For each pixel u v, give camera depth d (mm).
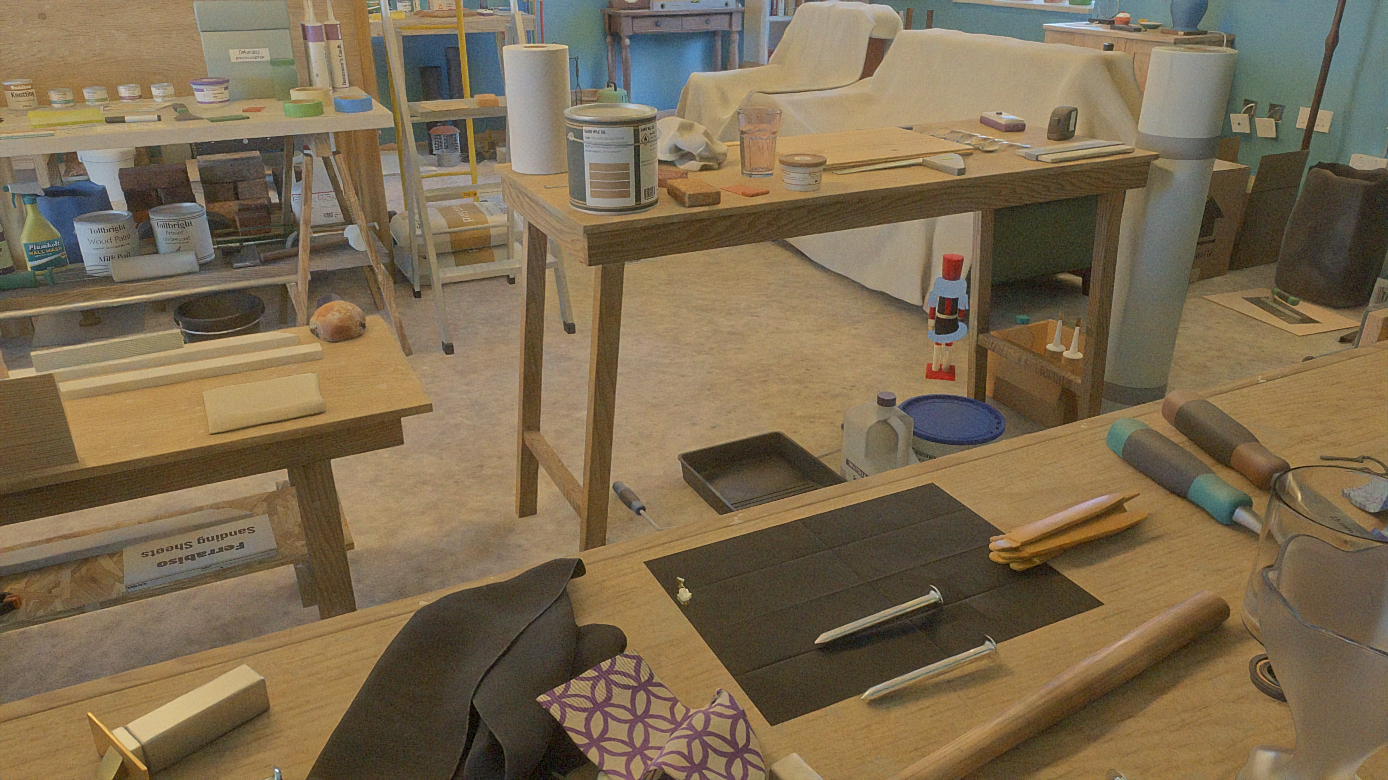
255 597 2053
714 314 3561
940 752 490
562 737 506
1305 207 3630
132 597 1688
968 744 494
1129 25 4750
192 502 2393
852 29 4518
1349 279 3557
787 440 2556
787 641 588
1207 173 2246
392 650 561
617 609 616
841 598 626
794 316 3543
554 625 564
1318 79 4008
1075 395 2679
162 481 1559
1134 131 3364
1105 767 500
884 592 632
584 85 6496
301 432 1601
